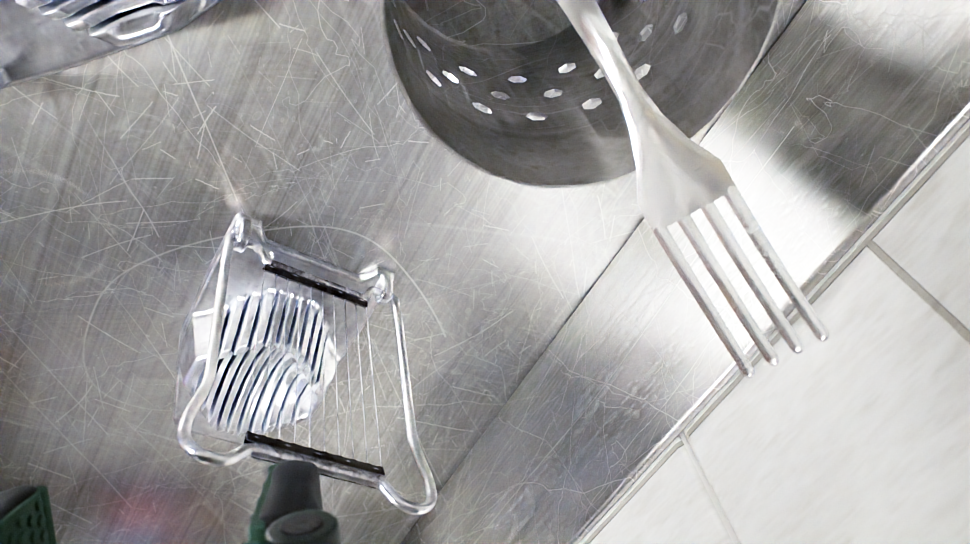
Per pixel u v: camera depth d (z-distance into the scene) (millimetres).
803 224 261
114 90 273
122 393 354
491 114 233
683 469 282
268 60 277
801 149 274
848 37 272
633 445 301
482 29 282
